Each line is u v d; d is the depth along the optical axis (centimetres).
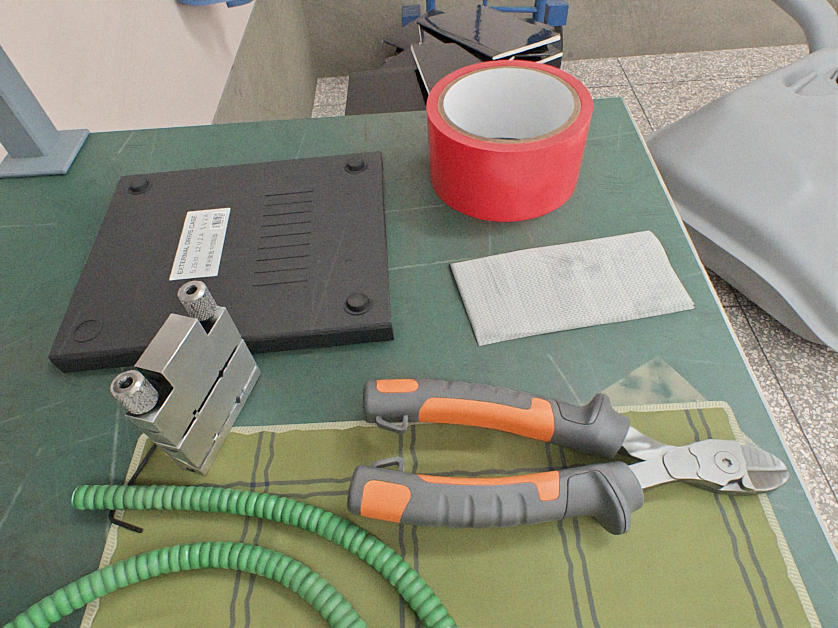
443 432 26.7
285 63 156.4
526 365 28.8
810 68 124.2
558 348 29.4
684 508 23.8
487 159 32.0
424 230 35.5
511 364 28.9
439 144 33.7
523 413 24.4
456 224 35.7
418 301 31.9
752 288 112.7
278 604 22.4
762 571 22.2
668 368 28.3
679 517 23.6
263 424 27.6
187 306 23.1
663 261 32.2
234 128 43.9
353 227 33.7
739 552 22.6
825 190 103.0
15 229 37.8
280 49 151.7
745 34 196.1
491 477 25.2
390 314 29.5
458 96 37.0
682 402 27.0
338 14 186.2
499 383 28.3
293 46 167.5
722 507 23.7
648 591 22.0
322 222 34.1
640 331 29.8
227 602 22.6
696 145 116.1
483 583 22.5
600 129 41.1
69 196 39.7
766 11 189.9
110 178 40.7
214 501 24.1
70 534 24.7
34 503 25.7
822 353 120.3
